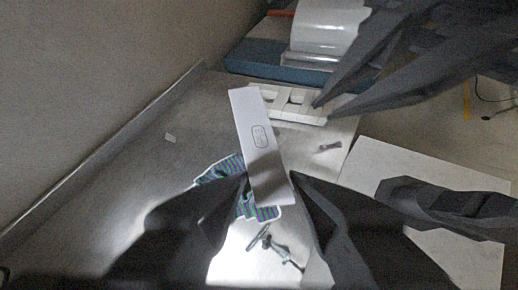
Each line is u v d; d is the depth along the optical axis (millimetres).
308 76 486
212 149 402
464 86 1308
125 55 350
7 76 235
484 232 317
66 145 333
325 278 345
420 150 1075
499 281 317
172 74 474
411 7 78
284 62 487
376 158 468
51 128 302
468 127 1124
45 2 234
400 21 74
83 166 363
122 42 335
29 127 277
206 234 74
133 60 368
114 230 327
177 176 374
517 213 222
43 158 311
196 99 502
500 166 975
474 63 67
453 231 358
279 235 293
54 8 243
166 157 404
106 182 385
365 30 85
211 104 484
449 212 285
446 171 430
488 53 59
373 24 82
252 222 309
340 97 446
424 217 333
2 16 211
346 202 50
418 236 366
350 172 455
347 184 439
